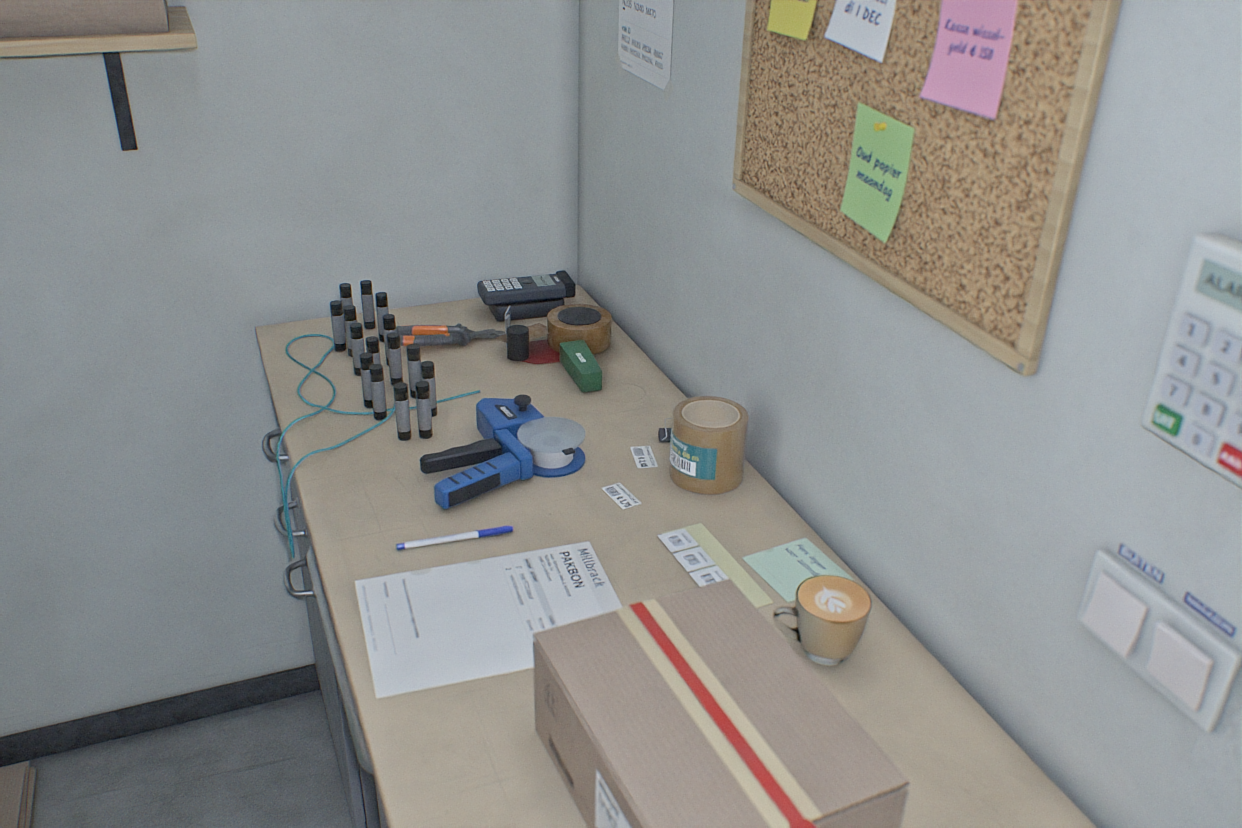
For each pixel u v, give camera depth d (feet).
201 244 6.282
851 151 4.065
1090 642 3.359
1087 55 2.941
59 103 5.687
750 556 4.599
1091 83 2.949
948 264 3.649
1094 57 2.921
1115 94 2.933
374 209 6.569
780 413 4.971
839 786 2.986
